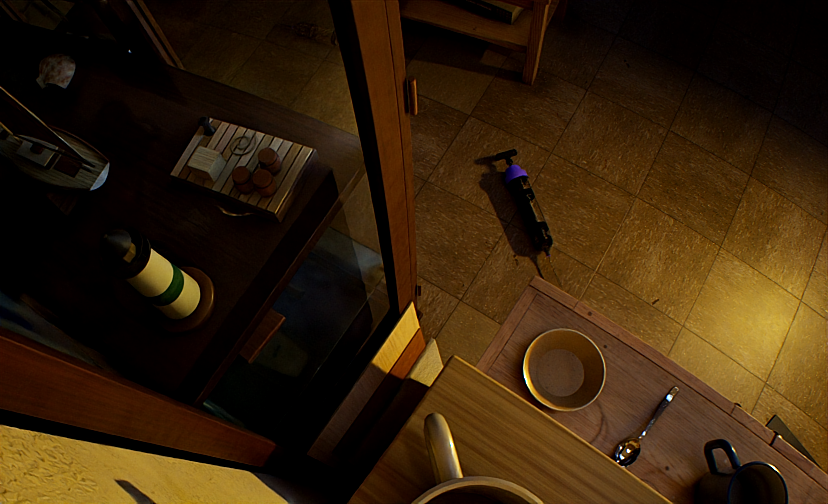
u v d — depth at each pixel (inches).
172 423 18.68
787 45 47.10
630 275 53.60
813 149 44.91
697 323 49.56
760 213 47.60
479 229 61.76
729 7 51.20
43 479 11.42
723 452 21.24
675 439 22.41
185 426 19.64
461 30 61.67
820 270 43.51
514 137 61.80
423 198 65.25
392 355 39.11
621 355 24.24
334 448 41.11
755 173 48.29
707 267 49.84
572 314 25.62
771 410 44.44
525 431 11.93
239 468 29.71
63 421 13.74
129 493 14.28
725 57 51.10
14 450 11.78
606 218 55.68
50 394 12.72
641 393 23.52
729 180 49.71
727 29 51.18
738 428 21.08
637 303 52.82
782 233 46.13
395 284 31.06
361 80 15.32
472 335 59.98
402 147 20.43
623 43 57.40
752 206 48.13
